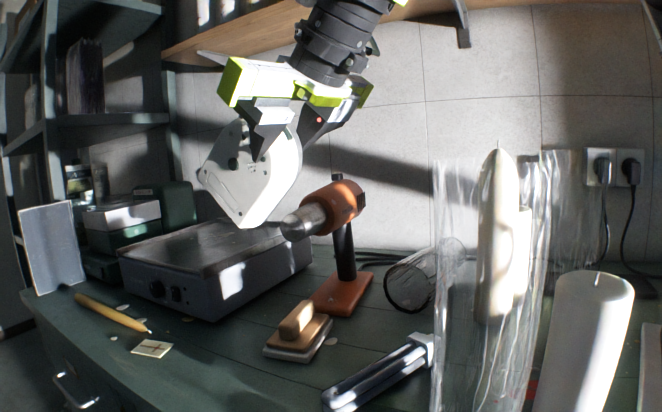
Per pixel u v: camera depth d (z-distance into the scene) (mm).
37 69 1121
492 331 423
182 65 1050
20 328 1881
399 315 499
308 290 616
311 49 265
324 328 454
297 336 418
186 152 1111
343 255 588
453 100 699
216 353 420
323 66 276
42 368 1521
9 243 1859
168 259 545
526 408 275
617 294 183
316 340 425
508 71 633
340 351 417
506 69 634
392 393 330
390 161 793
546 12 567
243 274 545
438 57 693
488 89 661
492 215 411
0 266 1784
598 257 614
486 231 421
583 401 192
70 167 1024
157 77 1123
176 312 540
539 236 669
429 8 636
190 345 438
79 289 641
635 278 482
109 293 620
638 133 531
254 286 569
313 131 357
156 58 1116
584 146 592
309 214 430
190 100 1059
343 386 312
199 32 818
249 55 907
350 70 274
